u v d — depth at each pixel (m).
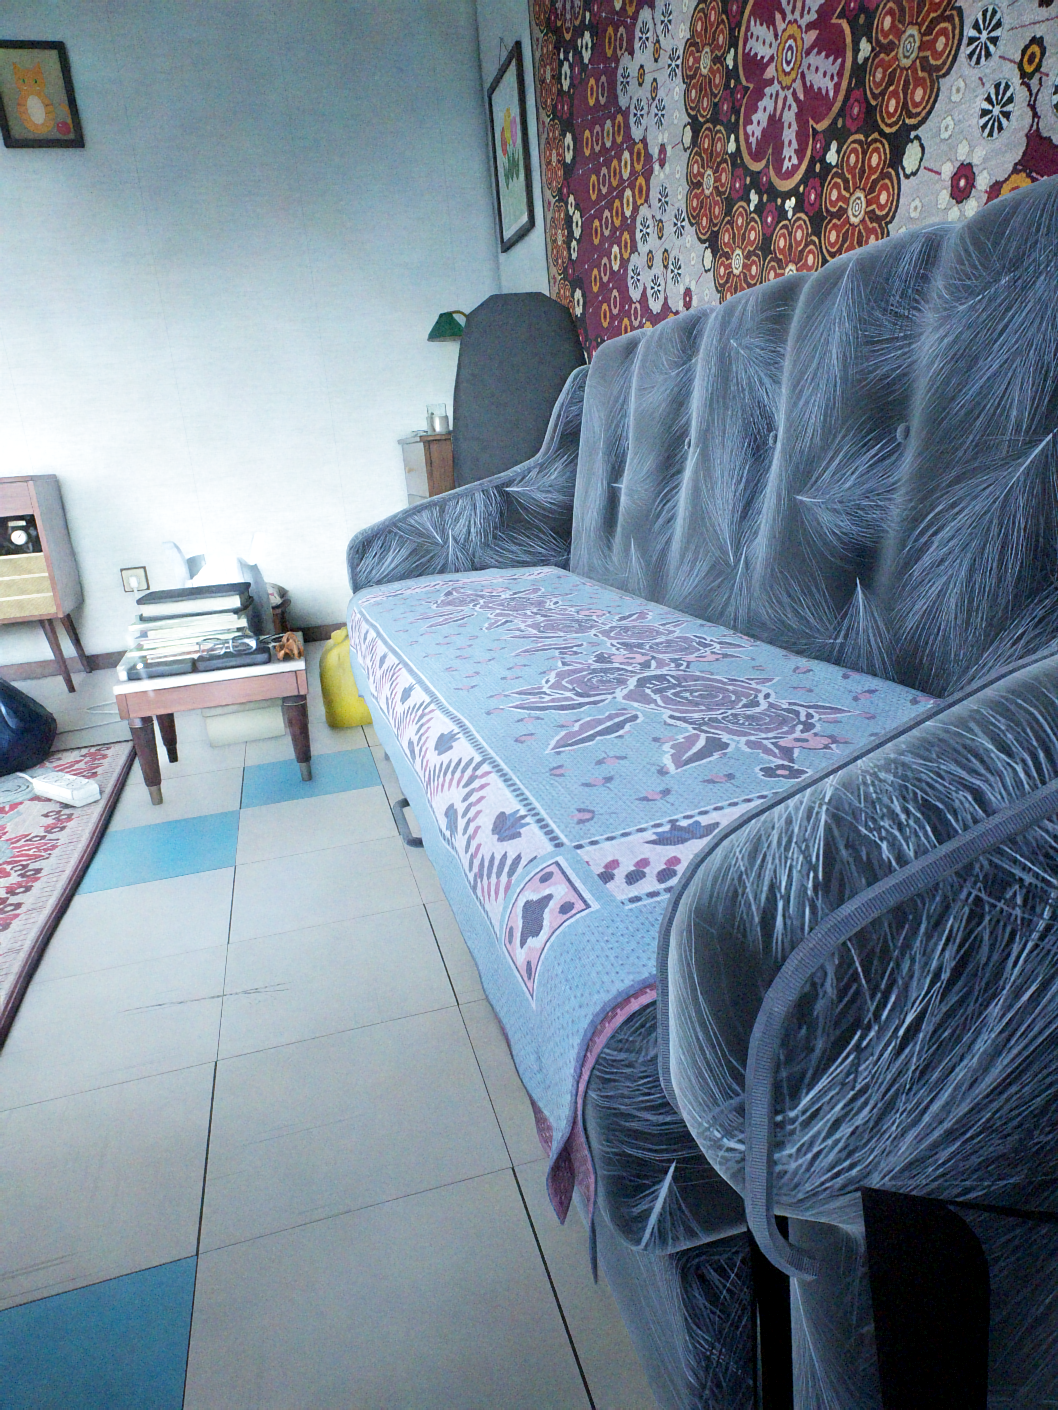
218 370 3.481
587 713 0.991
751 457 1.449
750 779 0.763
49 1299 0.854
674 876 0.626
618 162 2.361
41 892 1.677
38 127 3.171
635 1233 0.521
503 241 3.478
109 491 3.482
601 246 2.557
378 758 2.262
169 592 2.199
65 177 3.228
